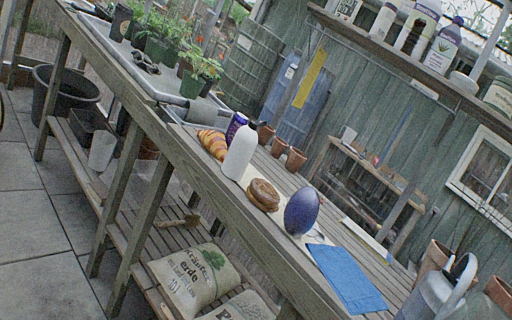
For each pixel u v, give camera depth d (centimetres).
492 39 95.2
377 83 306.8
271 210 82.8
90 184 128.1
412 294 67.6
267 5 374.8
